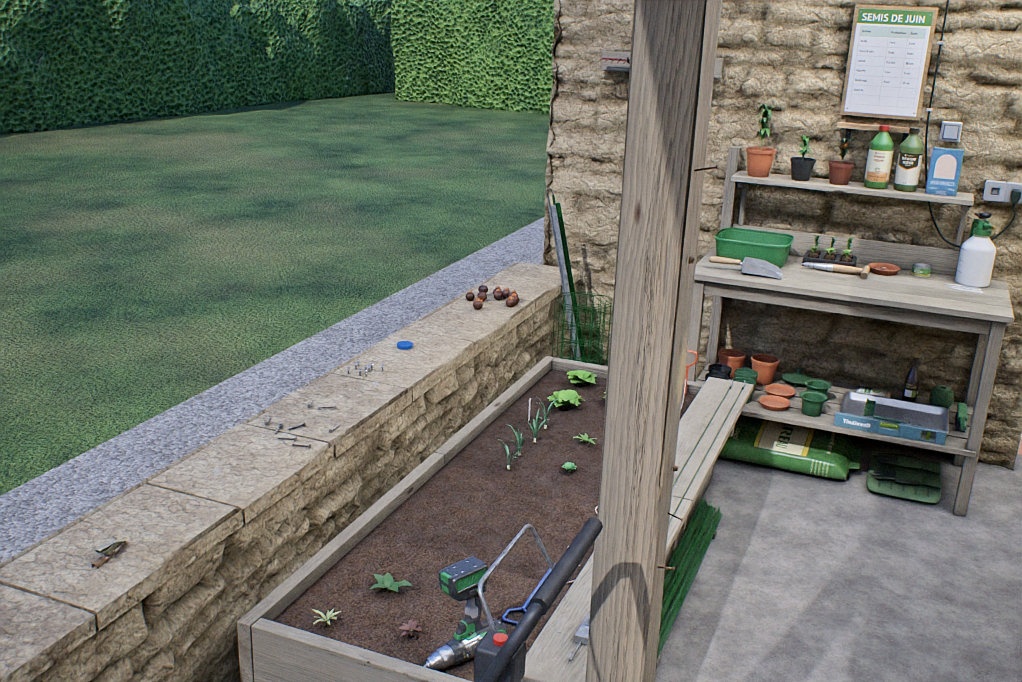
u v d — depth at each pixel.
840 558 3.494
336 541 2.708
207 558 2.391
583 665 2.206
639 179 1.631
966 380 4.203
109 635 2.118
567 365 4.086
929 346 4.198
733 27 4.133
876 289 3.805
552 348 4.305
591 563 2.602
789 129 4.167
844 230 4.207
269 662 2.351
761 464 4.126
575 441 3.458
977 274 3.864
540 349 4.367
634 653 1.898
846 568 3.433
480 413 3.562
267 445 2.789
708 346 4.499
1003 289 3.874
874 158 3.926
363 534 2.801
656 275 1.667
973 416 3.694
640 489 1.794
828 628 3.100
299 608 2.477
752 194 4.300
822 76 4.063
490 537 2.828
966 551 3.570
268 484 2.576
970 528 3.730
